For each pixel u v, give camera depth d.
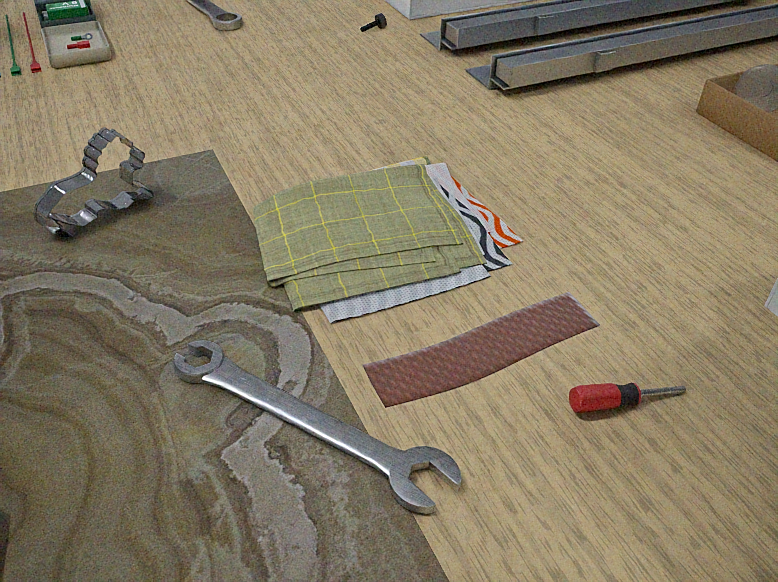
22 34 0.852
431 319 0.488
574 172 0.635
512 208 0.591
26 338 0.466
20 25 0.873
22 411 0.420
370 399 0.434
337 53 0.824
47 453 0.398
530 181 0.623
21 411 0.420
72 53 0.777
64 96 0.732
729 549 0.363
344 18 0.907
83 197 0.590
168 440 0.406
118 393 0.432
